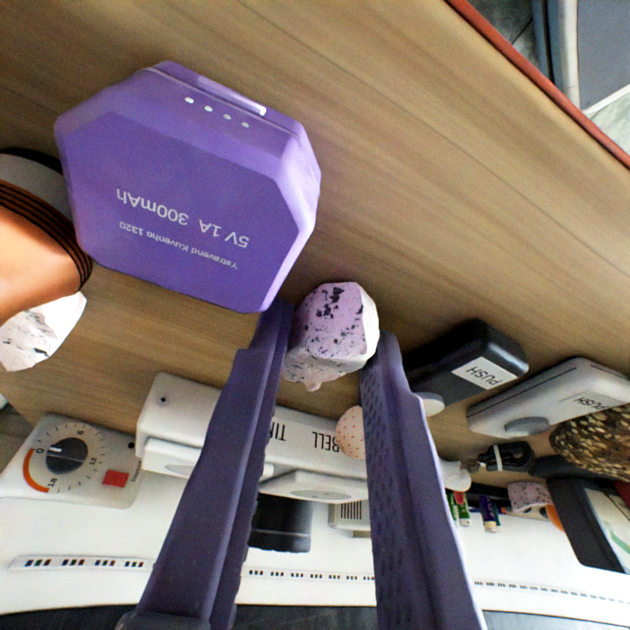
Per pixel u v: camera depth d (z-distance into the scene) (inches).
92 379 8.67
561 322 5.13
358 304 4.32
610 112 31.00
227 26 2.47
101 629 12.70
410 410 3.63
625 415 6.34
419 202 3.65
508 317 5.13
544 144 2.98
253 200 2.46
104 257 3.06
